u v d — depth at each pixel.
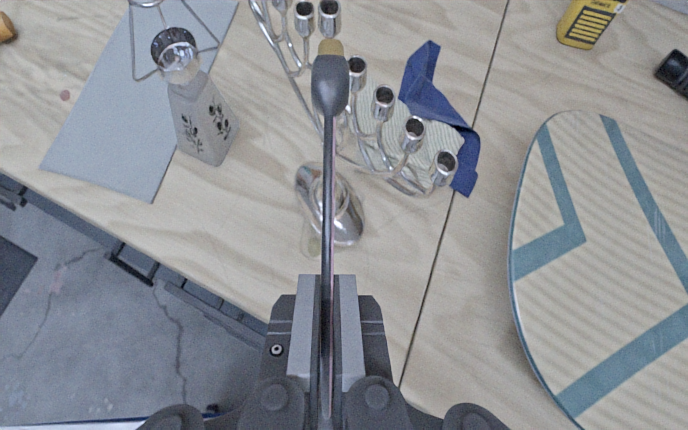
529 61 0.501
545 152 0.357
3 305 1.240
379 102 0.214
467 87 0.483
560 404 0.307
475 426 0.067
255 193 0.424
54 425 0.422
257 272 0.395
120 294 1.271
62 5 0.497
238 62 0.480
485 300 0.396
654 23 0.533
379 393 0.072
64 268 1.291
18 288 1.262
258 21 0.296
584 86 0.492
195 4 0.503
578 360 0.319
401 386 0.367
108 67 0.465
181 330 1.243
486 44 0.507
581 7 0.465
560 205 0.351
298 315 0.094
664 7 0.543
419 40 0.504
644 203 0.378
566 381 0.311
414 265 0.405
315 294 0.101
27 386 1.171
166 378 1.195
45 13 0.492
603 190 0.372
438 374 0.371
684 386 0.325
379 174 0.273
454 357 0.376
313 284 0.105
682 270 0.359
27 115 0.443
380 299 0.392
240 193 0.423
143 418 0.686
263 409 0.070
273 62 0.483
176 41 0.352
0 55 0.468
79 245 1.319
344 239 0.398
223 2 0.506
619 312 0.340
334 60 0.116
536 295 0.320
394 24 0.511
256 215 0.415
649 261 0.360
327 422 0.174
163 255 0.397
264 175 0.431
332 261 0.104
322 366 0.115
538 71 0.496
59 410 1.153
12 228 1.328
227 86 0.468
